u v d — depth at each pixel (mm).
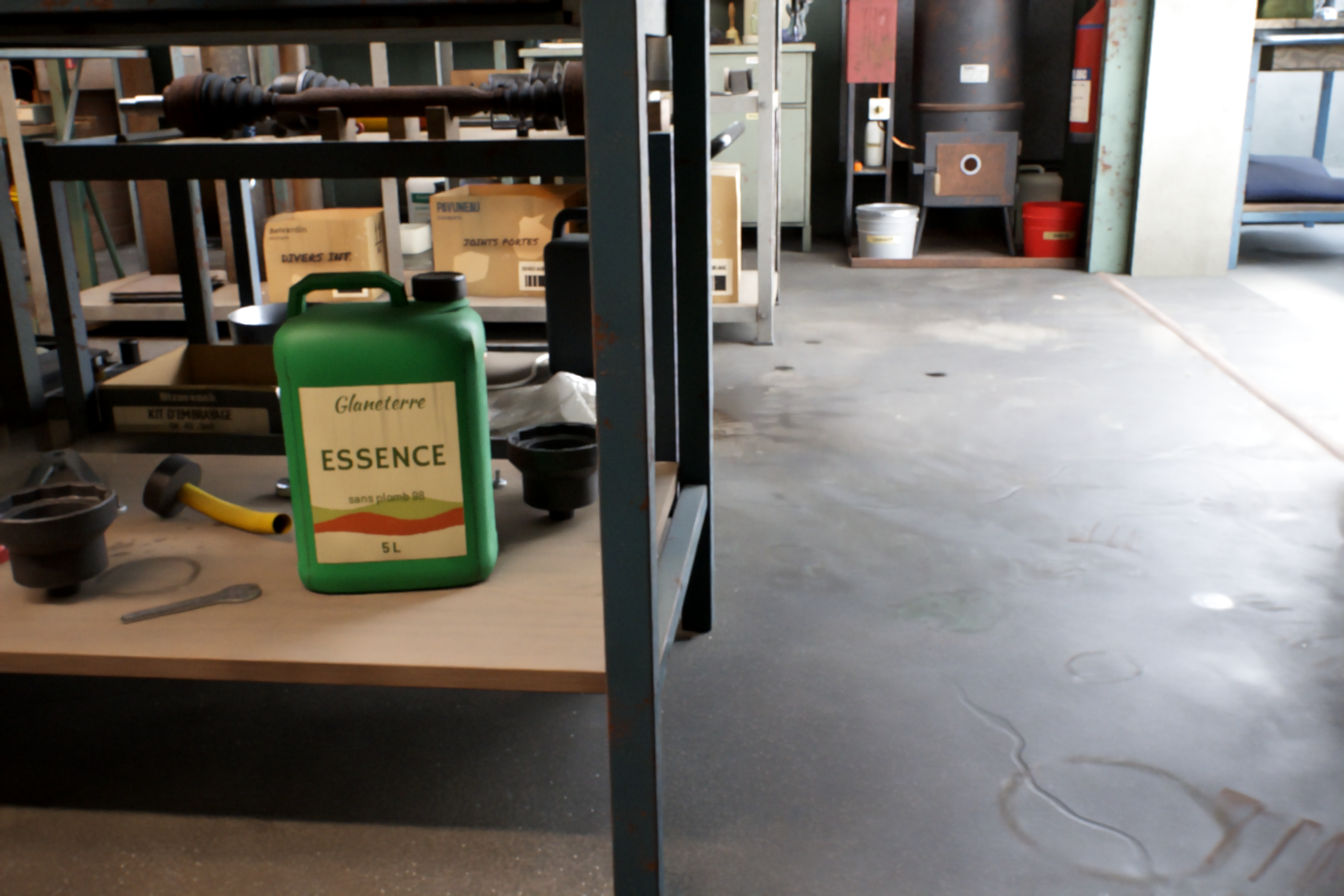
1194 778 1274
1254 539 1896
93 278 3780
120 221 5356
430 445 1159
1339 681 1464
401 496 1170
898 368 2983
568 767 1314
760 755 1330
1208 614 1646
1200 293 3849
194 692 1487
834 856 1159
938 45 4407
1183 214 4093
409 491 1170
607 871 1144
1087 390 2757
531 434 1405
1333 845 1162
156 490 1370
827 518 2015
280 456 1632
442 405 1151
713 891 1113
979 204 4496
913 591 1733
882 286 4063
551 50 4654
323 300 3401
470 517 1191
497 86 1761
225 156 1634
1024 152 5097
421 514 1177
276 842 1195
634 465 962
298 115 1776
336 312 1159
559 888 1121
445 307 1156
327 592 1198
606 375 944
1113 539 1906
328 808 1249
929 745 1344
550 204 3353
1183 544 1882
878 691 1461
